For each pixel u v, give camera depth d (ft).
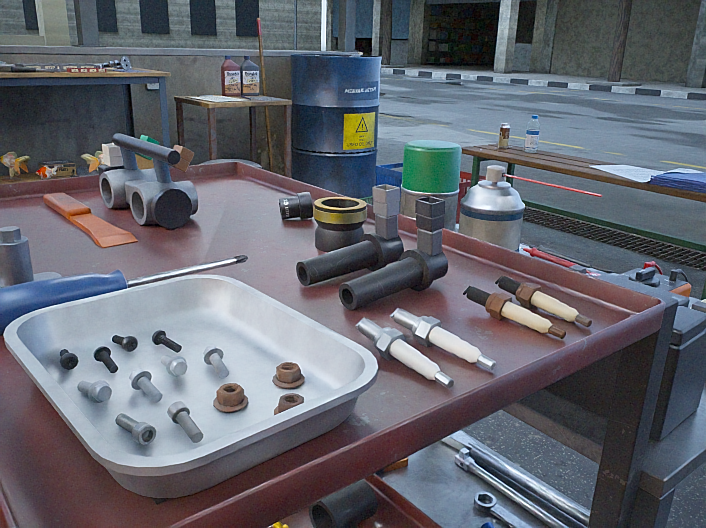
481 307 1.496
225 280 1.358
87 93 11.429
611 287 1.506
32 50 10.683
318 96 12.712
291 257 1.795
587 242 11.088
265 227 2.071
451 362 1.233
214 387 1.100
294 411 0.889
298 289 1.568
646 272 2.648
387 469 3.779
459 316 1.442
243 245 1.885
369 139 13.310
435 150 2.176
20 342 1.060
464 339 1.331
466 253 1.848
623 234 11.642
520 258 1.701
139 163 10.858
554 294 1.588
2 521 0.749
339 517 2.143
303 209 2.125
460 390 1.135
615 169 9.640
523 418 1.963
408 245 1.934
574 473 5.066
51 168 10.663
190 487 0.827
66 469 0.898
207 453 0.794
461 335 1.349
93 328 1.241
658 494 1.650
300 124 13.153
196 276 1.375
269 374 1.148
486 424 5.682
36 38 30.969
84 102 11.440
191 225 2.067
